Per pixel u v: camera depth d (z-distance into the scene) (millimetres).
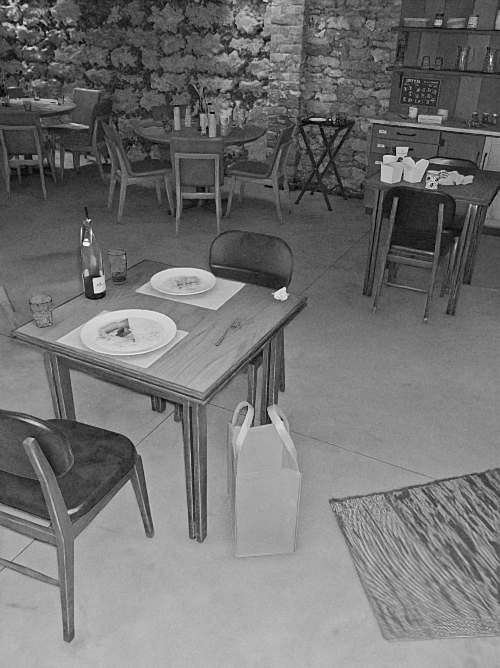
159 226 5417
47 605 2008
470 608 2026
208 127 5641
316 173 5861
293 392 3147
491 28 5093
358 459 2694
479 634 1948
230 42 6304
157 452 2702
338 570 2161
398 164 3755
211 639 1915
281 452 2386
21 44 7600
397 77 5599
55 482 1662
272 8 5813
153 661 1846
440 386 3231
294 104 6117
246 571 2147
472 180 3890
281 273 2737
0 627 1934
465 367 3409
